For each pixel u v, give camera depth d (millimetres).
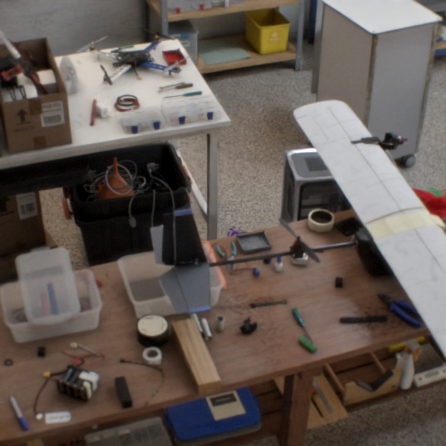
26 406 2442
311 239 3050
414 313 2748
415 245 2739
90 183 4072
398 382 3118
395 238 2781
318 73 4568
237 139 4886
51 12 5164
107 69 3961
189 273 2688
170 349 2631
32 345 2634
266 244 3022
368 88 4203
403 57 4200
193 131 3586
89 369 2561
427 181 4586
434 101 5258
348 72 4318
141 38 5486
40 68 3664
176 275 2680
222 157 4743
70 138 3450
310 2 5678
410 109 4433
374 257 2825
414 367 3194
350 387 3030
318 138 3297
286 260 2960
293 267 2932
